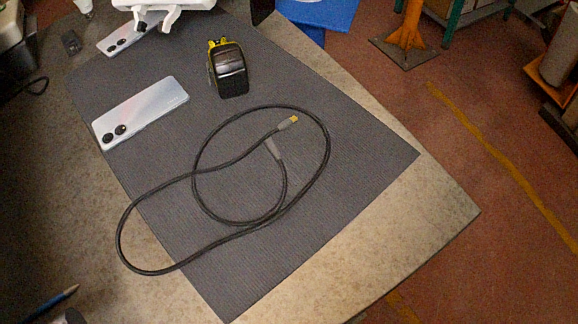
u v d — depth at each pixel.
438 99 1.729
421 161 0.528
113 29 0.724
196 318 0.409
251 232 0.464
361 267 0.444
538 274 1.221
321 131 0.554
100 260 0.445
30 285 0.415
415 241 0.460
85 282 0.426
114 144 0.538
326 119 0.567
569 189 1.433
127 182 0.509
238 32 0.687
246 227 0.473
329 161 0.526
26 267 0.430
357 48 1.927
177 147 0.541
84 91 0.615
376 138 0.547
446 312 1.179
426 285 1.242
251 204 0.490
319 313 0.414
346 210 0.484
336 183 0.506
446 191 0.500
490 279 1.233
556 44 1.443
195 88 0.606
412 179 0.511
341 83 0.612
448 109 1.696
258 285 0.431
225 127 0.560
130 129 0.551
